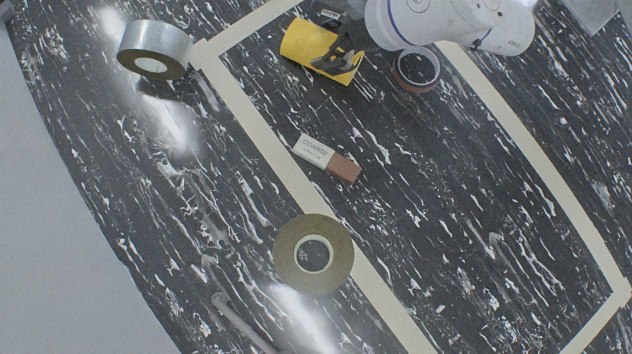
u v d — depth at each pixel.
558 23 0.969
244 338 0.806
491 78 0.929
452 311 0.826
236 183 0.867
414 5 0.622
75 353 0.446
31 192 0.614
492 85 0.926
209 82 0.909
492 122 0.908
